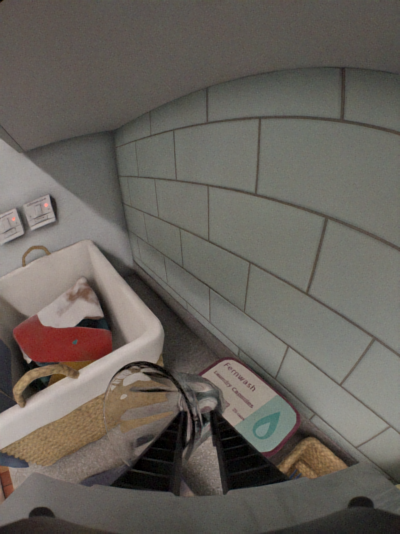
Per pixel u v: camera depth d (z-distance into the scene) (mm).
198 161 299
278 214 238
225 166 264
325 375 280
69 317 477
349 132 127
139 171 472
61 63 68
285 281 276
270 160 208
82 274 641
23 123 162
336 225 187
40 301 573
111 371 272
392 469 208
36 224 489
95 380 260
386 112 89
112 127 439
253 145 213
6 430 184
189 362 529
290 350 323
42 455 273
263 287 316
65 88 118
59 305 503
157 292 718
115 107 253
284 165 198
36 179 441
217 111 220
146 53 94
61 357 433
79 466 317
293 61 104
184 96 242
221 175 278
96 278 642
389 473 214
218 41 83
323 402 302
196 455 359
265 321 344
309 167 178
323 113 133
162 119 310
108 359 265
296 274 257
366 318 199
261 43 81
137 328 390
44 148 403
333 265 210
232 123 216
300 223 220
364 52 51
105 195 620
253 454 81
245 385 360
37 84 83
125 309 420
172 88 204
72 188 535
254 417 314
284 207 227
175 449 87
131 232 708
